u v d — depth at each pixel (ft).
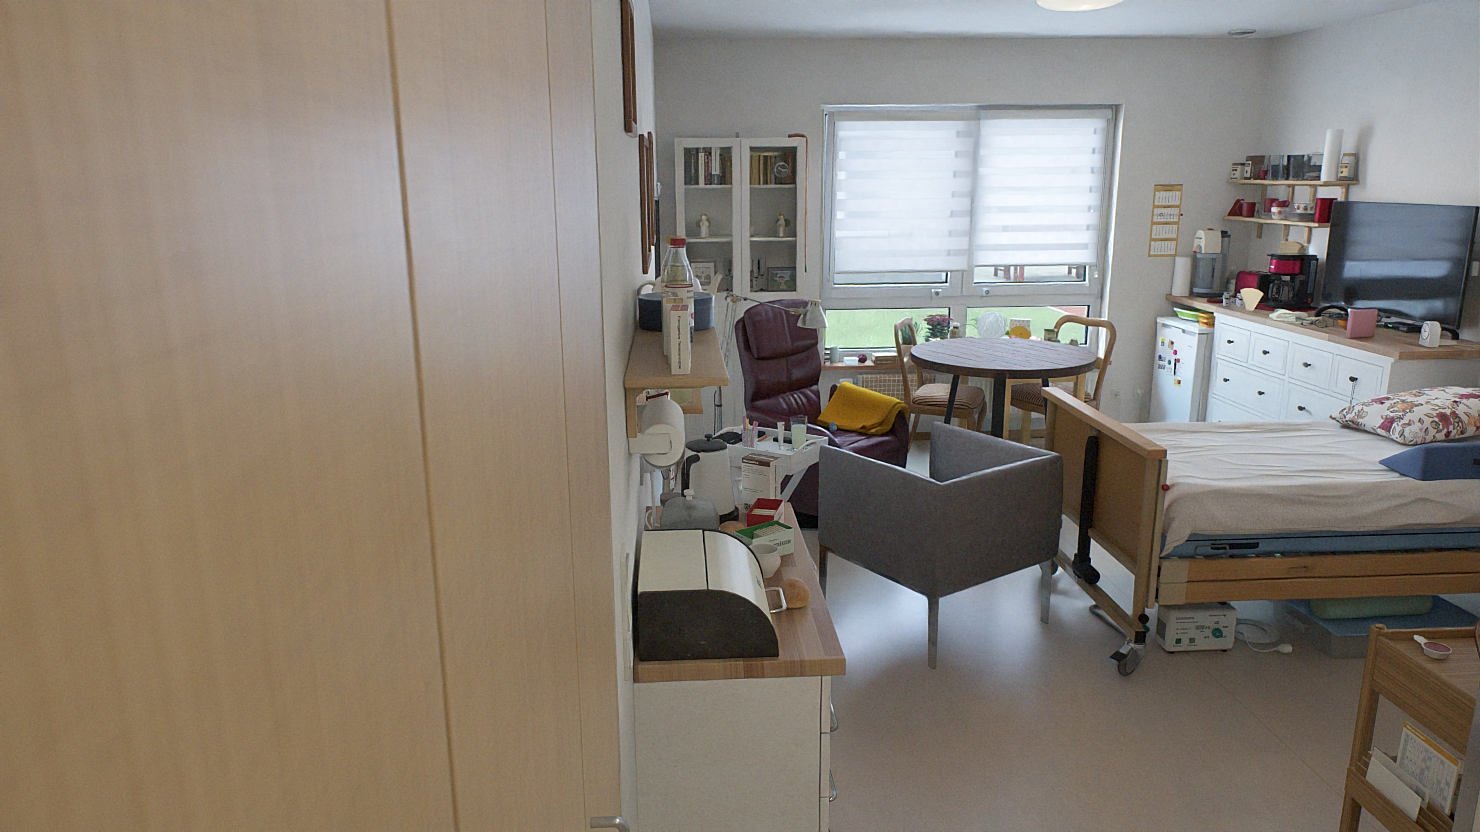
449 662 1.458
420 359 1.334
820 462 13.392
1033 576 14.942
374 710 1.101
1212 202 21.691
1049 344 17.262
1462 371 15.311
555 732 2.630
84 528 0.573
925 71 20.692
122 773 0.606
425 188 1.377
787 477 16.640
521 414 2.176
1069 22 18.506
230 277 0.768
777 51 20.427
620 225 6.211
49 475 0.542
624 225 6.708
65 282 0.560
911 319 21.992
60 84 0.560
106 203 0.602
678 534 7.462
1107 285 22.095
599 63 4.692
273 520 0.839
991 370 15.207
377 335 1.142
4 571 0.505
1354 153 18.318
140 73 0.644
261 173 0.830
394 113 1.254
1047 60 20.786
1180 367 21.034
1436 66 16.505
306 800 0.899
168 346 0.672
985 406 20.761
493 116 1.914
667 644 6.519
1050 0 14.881
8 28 0.517
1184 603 12.547
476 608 1.657
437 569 1.403
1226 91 21.153
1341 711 11.164
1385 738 10.629
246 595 0.784
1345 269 18.127
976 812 9.460
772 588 7.300
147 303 0.647
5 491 0.507
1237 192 21.673
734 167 19.895
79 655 0.566
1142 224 21.713
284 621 0.858
